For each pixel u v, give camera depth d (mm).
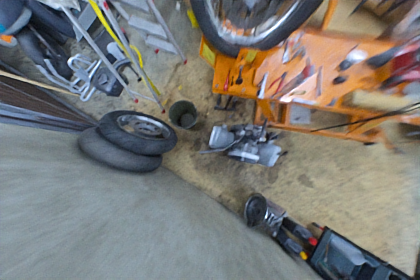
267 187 1221
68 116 996
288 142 1247
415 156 1239
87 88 1267
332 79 717
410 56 615
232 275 461
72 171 478
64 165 483
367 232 1196
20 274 204
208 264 444
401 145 1245
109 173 605
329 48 728
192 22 1312
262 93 689
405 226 1199
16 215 268
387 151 1242
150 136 942
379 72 719
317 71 720
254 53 627
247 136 840
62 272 232
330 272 912
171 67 1293
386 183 1223
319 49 728
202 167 1232
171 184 928
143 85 1281
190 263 406
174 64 1294
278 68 721
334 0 1020
